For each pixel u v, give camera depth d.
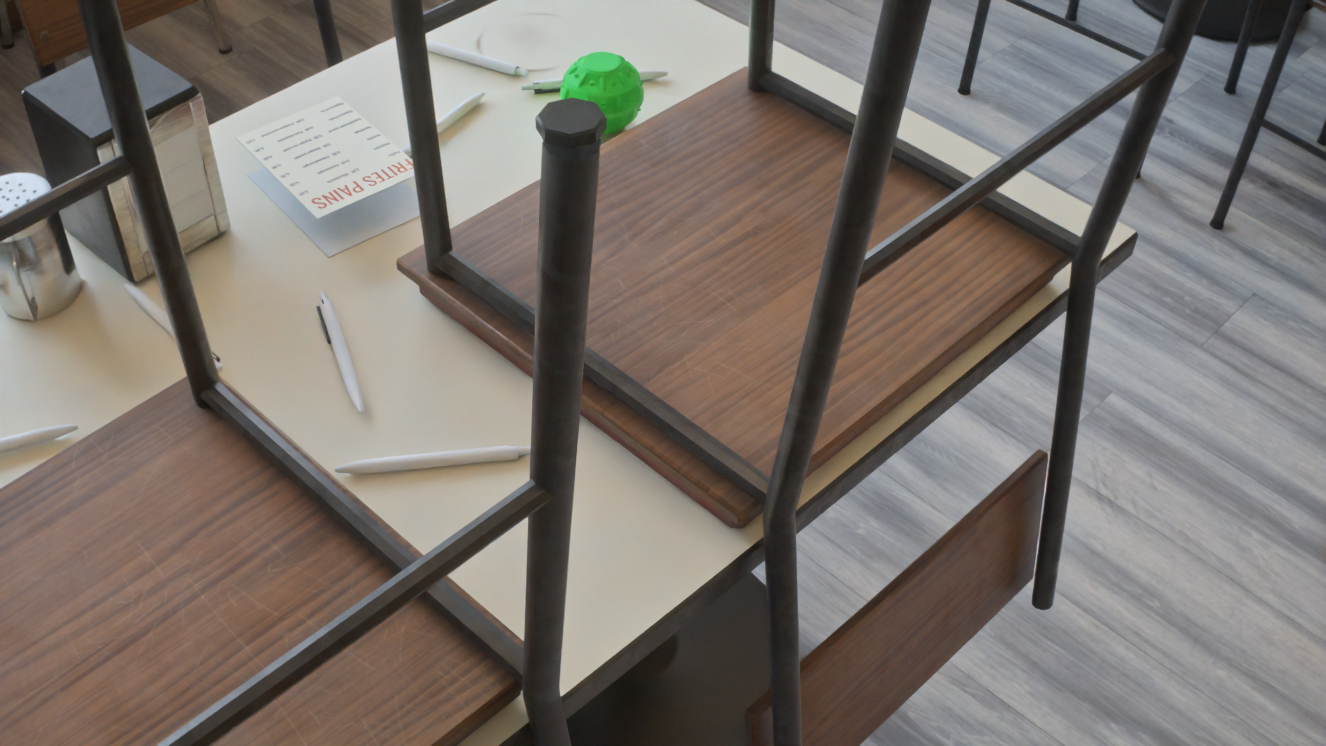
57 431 1.046
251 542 0.934
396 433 1.058
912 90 2.702
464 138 1.320
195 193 1.171
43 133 1.133
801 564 1.905
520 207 1.182
